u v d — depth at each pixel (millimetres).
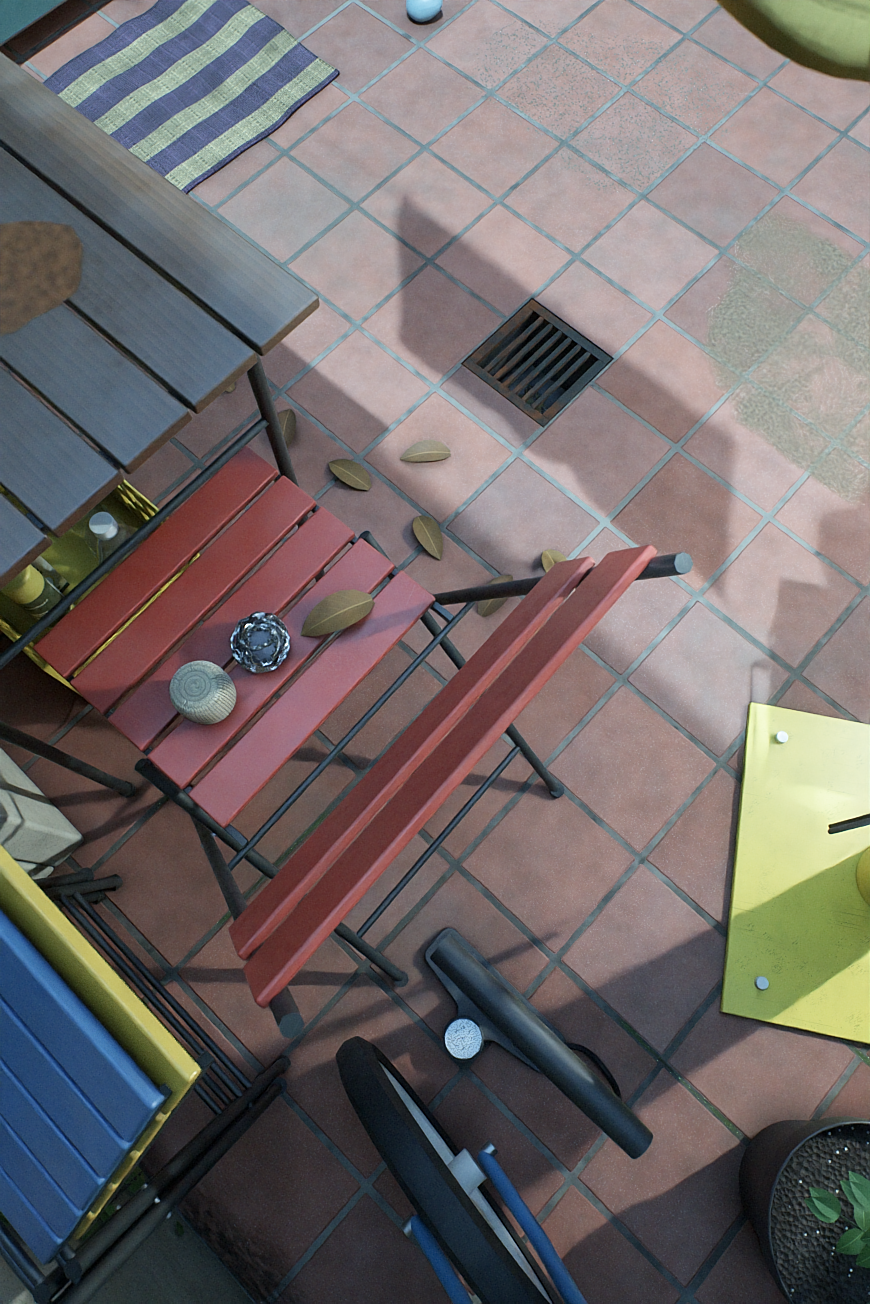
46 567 1392
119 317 783
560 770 1377
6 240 811
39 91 868
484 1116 1227
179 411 753
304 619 978
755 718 1387
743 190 1730
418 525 1501
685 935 1299
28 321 783
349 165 1759
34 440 745
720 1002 1270
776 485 1528
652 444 1556
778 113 1791
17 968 549
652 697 1412
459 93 1816
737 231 1699
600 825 1350
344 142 1778
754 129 1778
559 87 1818
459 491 1530
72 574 1480
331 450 1558
